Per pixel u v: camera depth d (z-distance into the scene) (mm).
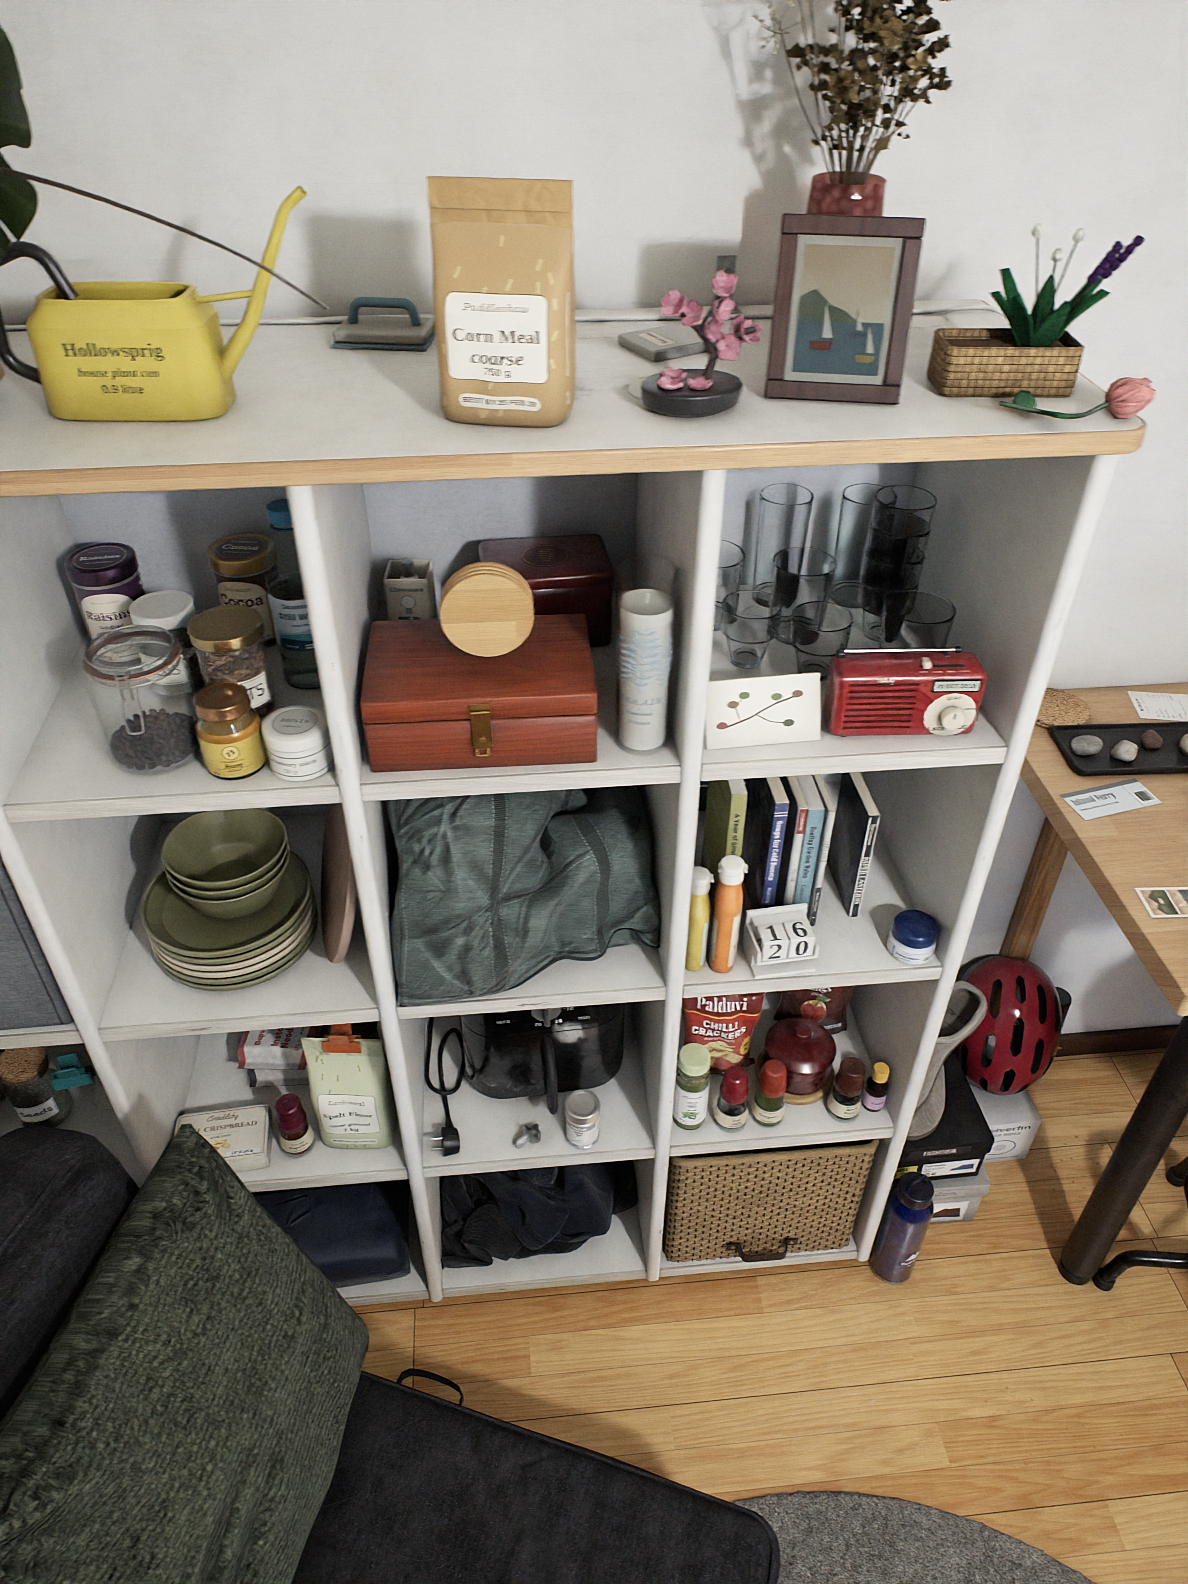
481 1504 1288
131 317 927
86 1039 1343
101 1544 999
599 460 936
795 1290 1871
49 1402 1023
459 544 1414
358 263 1216
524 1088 1655
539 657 1180
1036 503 1111
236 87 1105
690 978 1410
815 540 1460
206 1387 1123
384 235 1202
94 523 1350
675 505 1116
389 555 1414
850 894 1479
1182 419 1425
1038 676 1141
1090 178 1235
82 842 1332
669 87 1141
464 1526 1269
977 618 1261
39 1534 962
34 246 922
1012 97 1178
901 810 1539
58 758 1187
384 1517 1277
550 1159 1608
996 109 1183
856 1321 1830
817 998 1730
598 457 934
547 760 1173
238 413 998
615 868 1365
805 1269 1900
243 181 1157
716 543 1012
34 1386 1042
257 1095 1690
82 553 1280
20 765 1173
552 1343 1802
